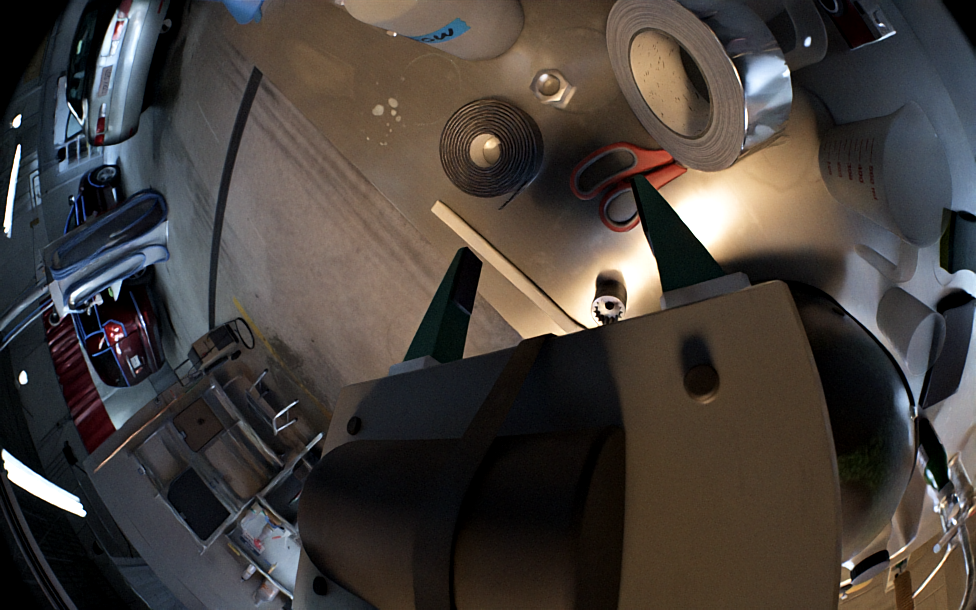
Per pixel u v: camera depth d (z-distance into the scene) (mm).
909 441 100
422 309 1607
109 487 1261
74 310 1470
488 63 263
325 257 1694
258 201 1713
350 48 289
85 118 807
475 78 274
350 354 1981
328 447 103
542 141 282
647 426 52
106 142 1218
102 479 1229
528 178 290
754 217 244
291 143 1432
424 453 59
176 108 1666
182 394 2283
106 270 1795
